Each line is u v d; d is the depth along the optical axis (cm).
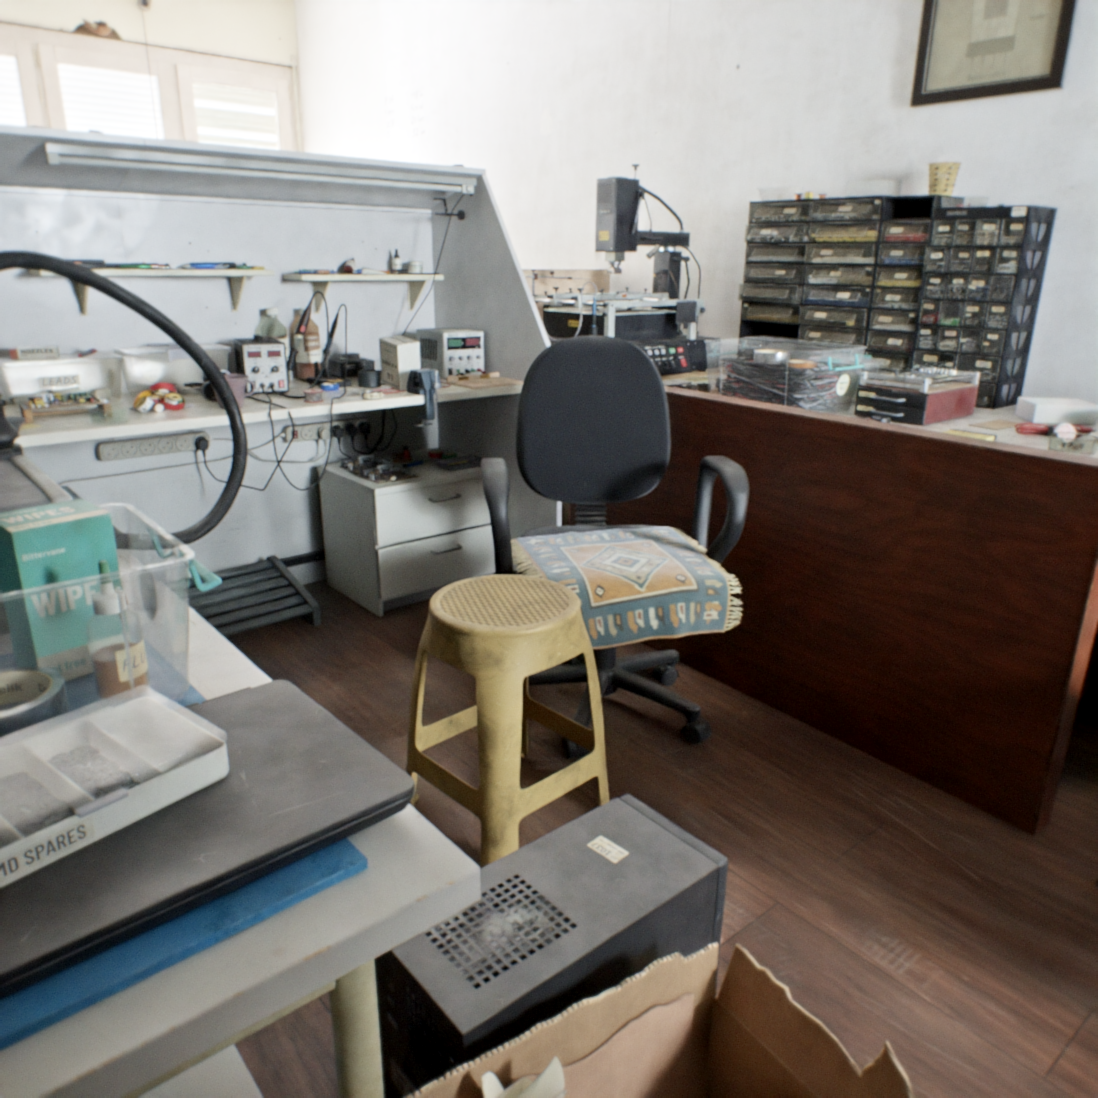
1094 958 150.0
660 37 334.9
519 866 109.8
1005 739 182.6
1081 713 232.1
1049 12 233.2
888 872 170.5
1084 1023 137.1
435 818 184.9
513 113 408.5
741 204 321.7
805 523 212.6
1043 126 241.0
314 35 521.2
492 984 91.9
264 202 271.7
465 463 302.9
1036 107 241.4
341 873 57.6
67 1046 45.5
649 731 220.2
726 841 178.9
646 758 208.2
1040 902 163.0
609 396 231.2
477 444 316.7
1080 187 237.1
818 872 170.2
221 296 270.6
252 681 84.6
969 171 258.2
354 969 56.8
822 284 283.1
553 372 228.8
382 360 270.6
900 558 193.9
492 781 162.8
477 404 311.6
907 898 163.5
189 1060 50.7
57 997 47.5
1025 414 233.6
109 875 53.6
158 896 52.0
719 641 243.6
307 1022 135.3
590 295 298.7
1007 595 176.4
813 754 210.9
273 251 277.4
